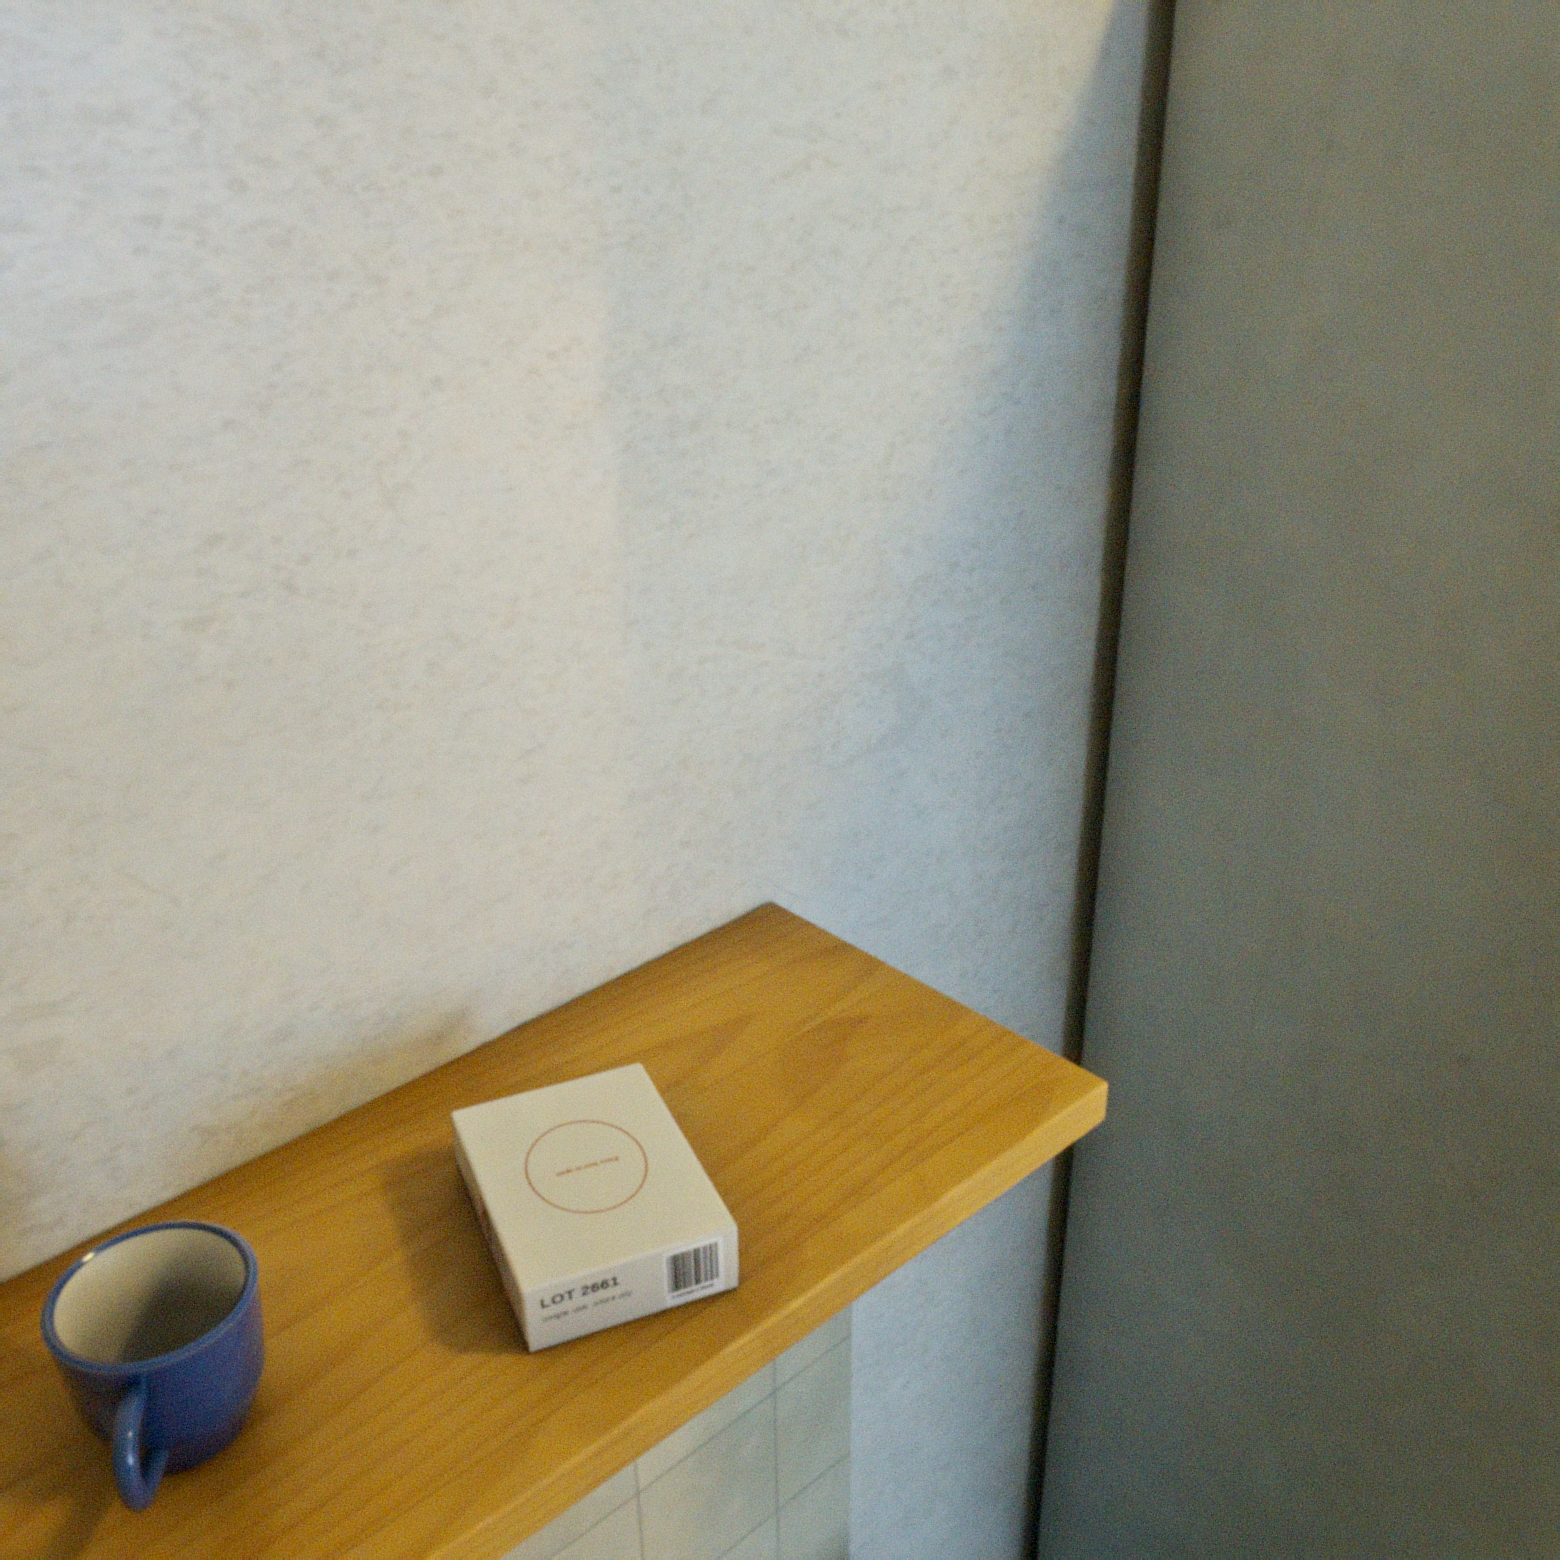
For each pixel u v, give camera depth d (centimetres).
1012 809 89.9
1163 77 78.0
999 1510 119.4
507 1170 56.4
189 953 57.0
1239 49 72.8
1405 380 72.0
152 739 53.4
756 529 69.2
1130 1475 111.5
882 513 74.4
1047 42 71.7
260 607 54.5
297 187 50.6
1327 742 81.0
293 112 49.8
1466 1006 80.0
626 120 58.1
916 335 72.1
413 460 56.7
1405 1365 90.2
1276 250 74.6
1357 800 80.8
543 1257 52.6
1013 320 76.3
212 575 53.0
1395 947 81.9
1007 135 71.9
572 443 61.1
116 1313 50.1
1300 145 72.1
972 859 88.8
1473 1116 81.7
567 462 61.3
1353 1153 88.1
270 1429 50.0
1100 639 90.3
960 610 80.8
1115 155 77.4
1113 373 83.0
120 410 49.2
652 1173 56.1
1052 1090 64.3
